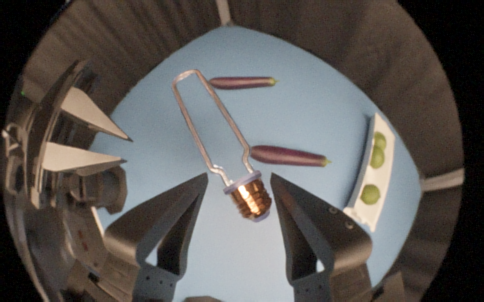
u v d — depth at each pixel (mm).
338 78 369
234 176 350
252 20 455
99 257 512
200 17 437
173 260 61
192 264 313
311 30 317
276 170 337
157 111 440
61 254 364
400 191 242
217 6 413
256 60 430
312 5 204
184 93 438
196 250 321
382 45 131
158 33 389
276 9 323
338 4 130
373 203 222
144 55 440
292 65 405
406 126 229
